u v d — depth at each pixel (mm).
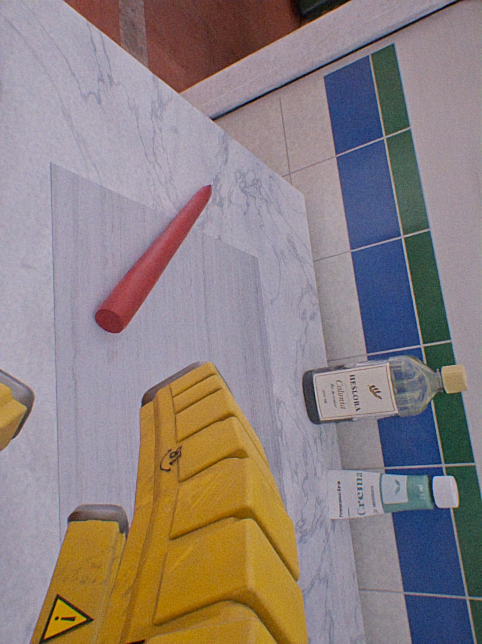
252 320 490
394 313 622
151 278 337
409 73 652
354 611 562
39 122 308
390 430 607
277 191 609
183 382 122
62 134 322
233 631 54
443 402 579
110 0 1737
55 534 262
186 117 459
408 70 653
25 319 272
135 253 360
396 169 643
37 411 267
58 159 315
